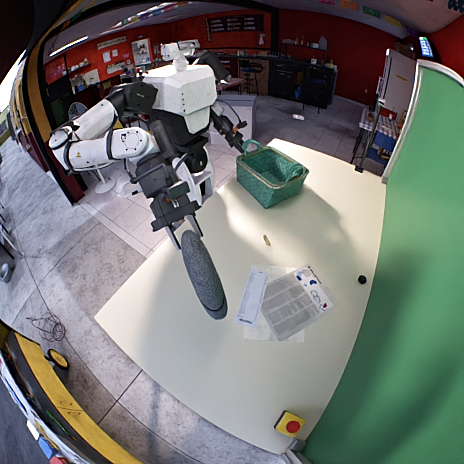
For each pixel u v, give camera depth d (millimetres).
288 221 985
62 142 402
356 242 894
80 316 1411
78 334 1310
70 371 1095
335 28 3500
